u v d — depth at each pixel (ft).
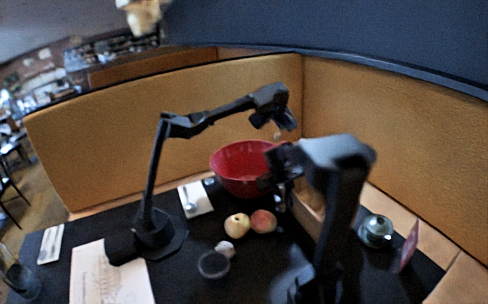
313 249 2.124
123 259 2.062
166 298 1.733
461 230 2.535
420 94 2.815
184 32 17.679
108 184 4.228
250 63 4.570
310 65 4.939
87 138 3.661
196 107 4.439
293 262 2.020
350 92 4.116
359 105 4.008
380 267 1.811
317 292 1.435
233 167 3.226
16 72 25.854
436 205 2.942
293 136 5.950
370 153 0.895
